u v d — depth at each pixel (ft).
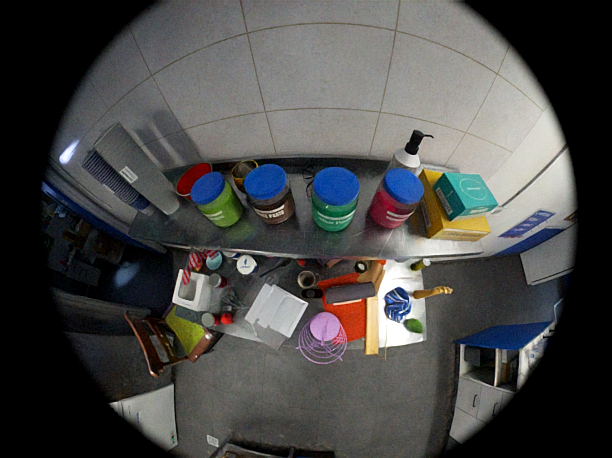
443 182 1.022
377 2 0.376
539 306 2.895
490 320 3.669
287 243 1.253
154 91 0.807
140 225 1.453
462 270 4.985
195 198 1.016
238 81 0.911
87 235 3.524
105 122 0.854
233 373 3.836
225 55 0.712
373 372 3.718
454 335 3.820
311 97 1.051
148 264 5.890
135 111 0.908
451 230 1.004
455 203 0.925
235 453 1.727
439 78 0.704
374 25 0.518
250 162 1.392
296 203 1.433
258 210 1.125
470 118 0.875
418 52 0.596
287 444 2.396
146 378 2.210
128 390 1.416
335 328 2.165
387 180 0.985
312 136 1.387
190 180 1.556
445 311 4.349
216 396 3.297
